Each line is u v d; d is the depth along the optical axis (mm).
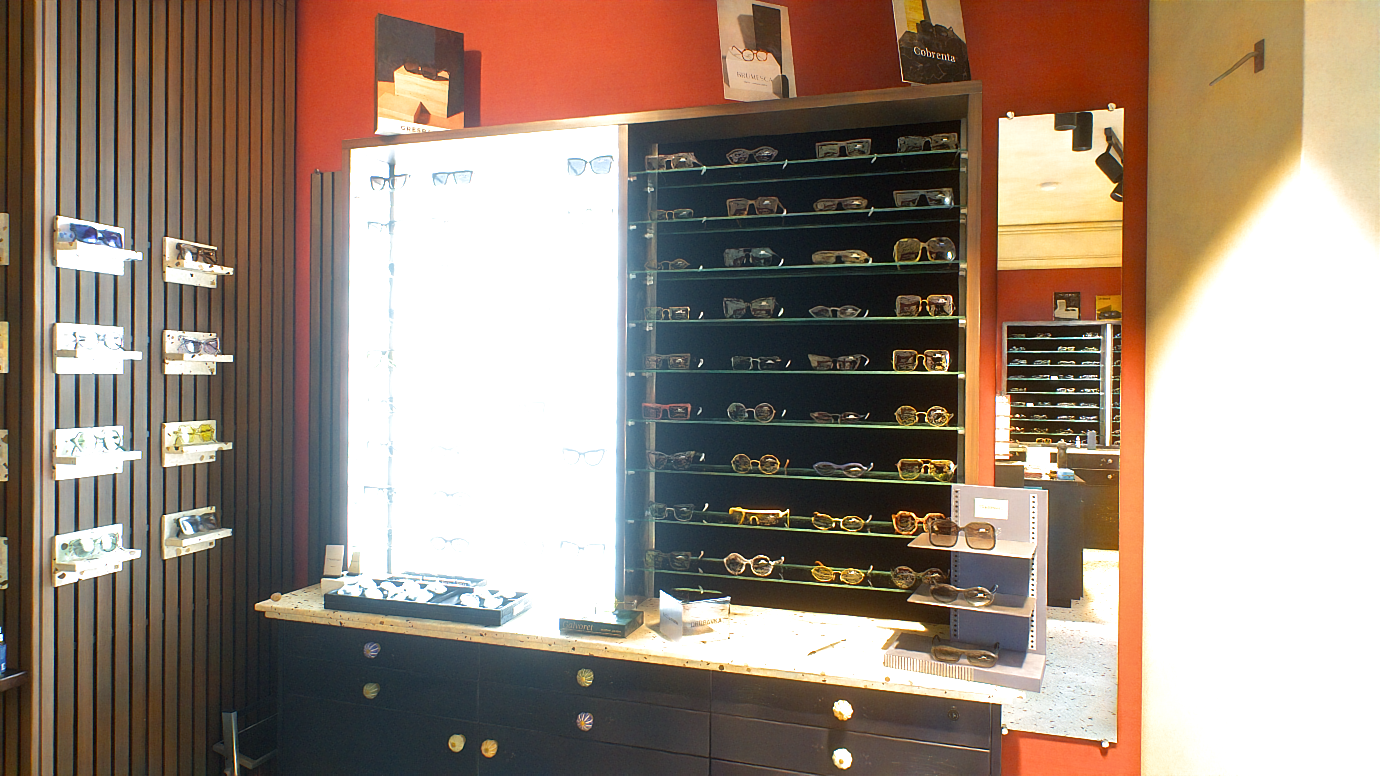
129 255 2077
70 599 2009
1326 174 1517
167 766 2287
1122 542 2036
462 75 2475
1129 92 2029
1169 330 1922
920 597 1807
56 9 1961
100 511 2084
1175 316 1899
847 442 2199
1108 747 2046
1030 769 2100
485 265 2525
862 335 2187
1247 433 1656
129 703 2181
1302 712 1521
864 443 2186
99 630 2084
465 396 2547
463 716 2119
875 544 2178
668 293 2349
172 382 2291
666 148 2350
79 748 2035
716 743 1918
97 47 2074
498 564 2514
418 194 2596
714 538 2310
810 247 2228
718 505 2306
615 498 2187
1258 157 1631
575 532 2437
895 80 2196
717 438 2306
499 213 2510
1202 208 1805
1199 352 1811
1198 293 1816
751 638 2002
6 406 1954
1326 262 1518
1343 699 1522
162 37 2249
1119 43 2036
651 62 2402
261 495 2623
